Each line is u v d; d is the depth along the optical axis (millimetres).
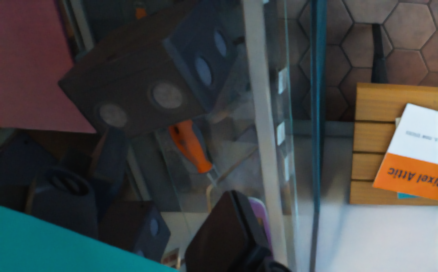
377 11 1273
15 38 327
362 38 1331
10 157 375
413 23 1307
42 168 77
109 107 285
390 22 1300
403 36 1335
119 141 109
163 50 257
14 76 351
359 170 1116
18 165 381
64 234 55
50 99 372
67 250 52
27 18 316
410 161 1093
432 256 1128
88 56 291
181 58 266
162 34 263
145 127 296
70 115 387
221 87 314
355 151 1086
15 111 377
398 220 1216
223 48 338
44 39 331
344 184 1308
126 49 266
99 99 277
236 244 117
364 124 1015
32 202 66
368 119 1005
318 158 1030
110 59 260
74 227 69
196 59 285
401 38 1339
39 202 67
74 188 80
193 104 287
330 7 1254
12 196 71
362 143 1054
